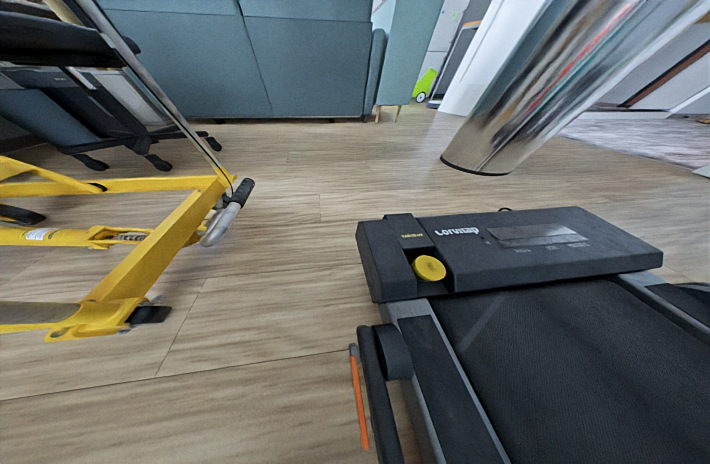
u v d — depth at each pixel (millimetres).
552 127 514
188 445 183
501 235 277
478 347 196
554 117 488
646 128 1457
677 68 1430
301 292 313
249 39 951
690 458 140
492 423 158
